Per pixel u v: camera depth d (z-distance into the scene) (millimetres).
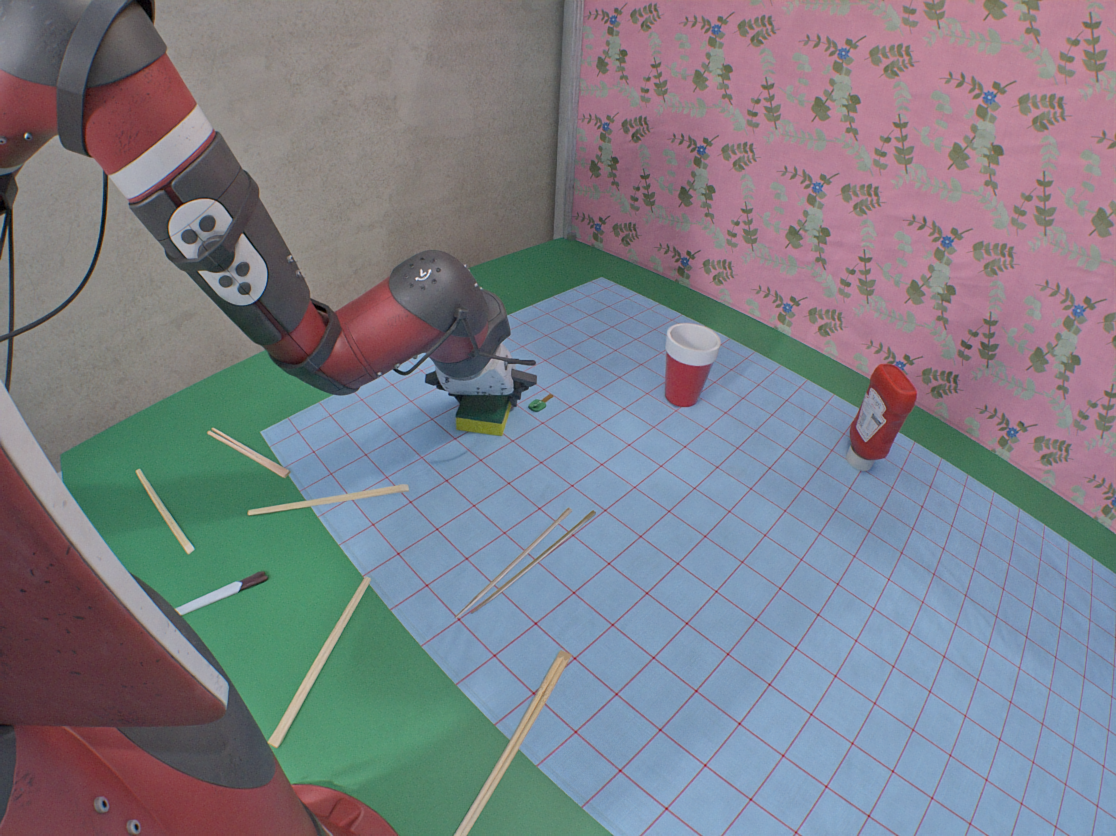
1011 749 412
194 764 170
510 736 472
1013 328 712
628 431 826
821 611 585
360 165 1020
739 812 409
